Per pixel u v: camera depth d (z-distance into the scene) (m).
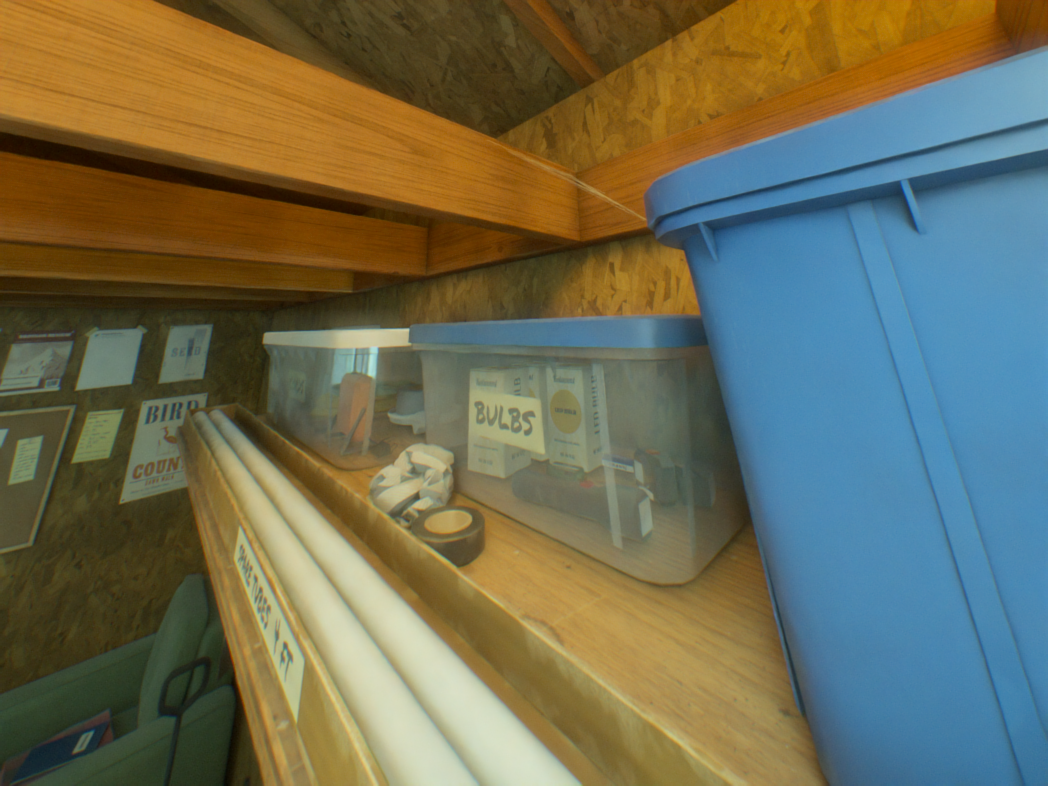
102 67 0.333
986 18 0.405
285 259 0.919
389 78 1.105
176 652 1.651
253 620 0.259
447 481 0.421
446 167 0.565
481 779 0.147
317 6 0.969
